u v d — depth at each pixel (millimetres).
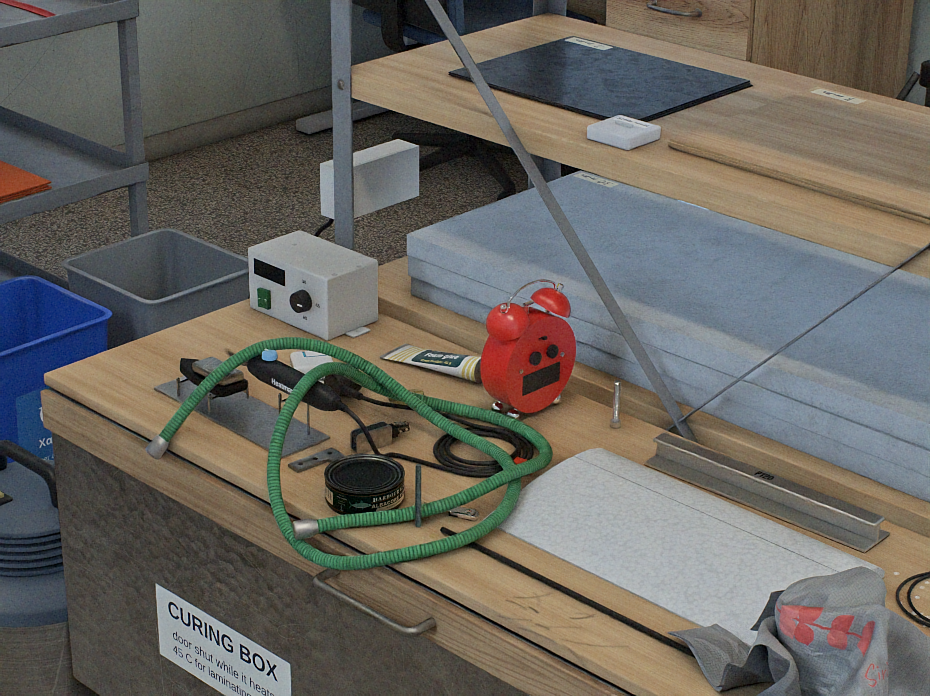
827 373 2161
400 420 2196
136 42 3534
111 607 2353
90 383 2276
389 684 1992
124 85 3562
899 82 4770
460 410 2196
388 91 2441
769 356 2116
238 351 2362
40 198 3471
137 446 2180
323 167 2594
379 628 1975
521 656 1812
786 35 4334
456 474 2079
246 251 4641
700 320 2292
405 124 5551
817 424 2151
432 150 5342
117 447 2211
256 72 5428
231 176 5130
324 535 1995
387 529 1970
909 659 1665
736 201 2099
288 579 2064
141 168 3623
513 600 1849
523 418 2204
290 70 5521
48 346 3176
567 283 2392
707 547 1904
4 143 3819
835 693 1642
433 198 4990
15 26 3322
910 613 1827
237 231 4761
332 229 4780
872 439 2103
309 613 2056
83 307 3305
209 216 4855
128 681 2378
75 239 4702
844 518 1968
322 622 2043
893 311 2323
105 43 5012
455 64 2528
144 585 2281
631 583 1872
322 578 1959
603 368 2365
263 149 5335
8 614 2580
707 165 2171
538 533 1955
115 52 5044
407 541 1948
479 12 4940
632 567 1891
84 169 3682
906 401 2098
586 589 1868
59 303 3356
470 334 2470
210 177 5121
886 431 2091
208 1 5223
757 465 2192
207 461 2106
